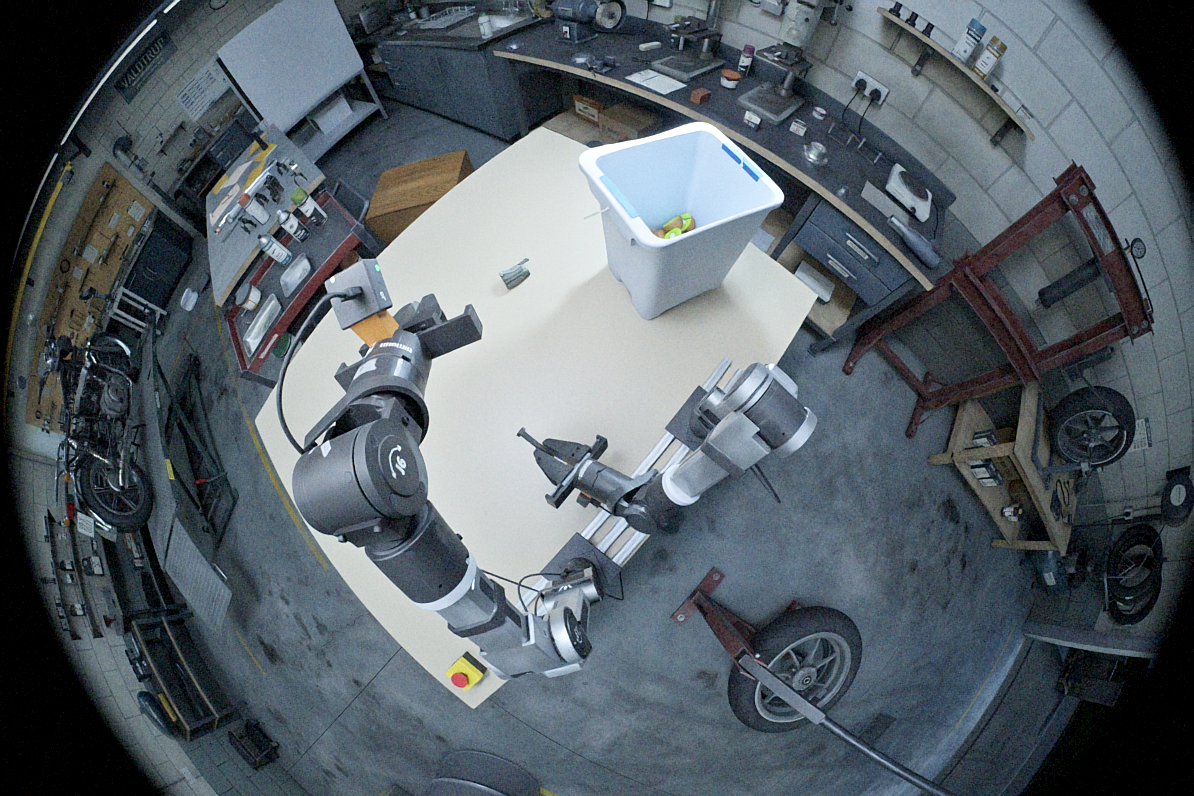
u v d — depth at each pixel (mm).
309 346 818
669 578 1424
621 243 670
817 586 1393
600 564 672
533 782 1034
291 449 736
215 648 987
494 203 940
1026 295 811
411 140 2182
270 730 839
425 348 256
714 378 788
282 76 1090
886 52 623
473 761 1011
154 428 896
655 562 1444
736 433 343
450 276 872
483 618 204
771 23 837
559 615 283
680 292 761
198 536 1271
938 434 1593
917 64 556
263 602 1230
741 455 351
